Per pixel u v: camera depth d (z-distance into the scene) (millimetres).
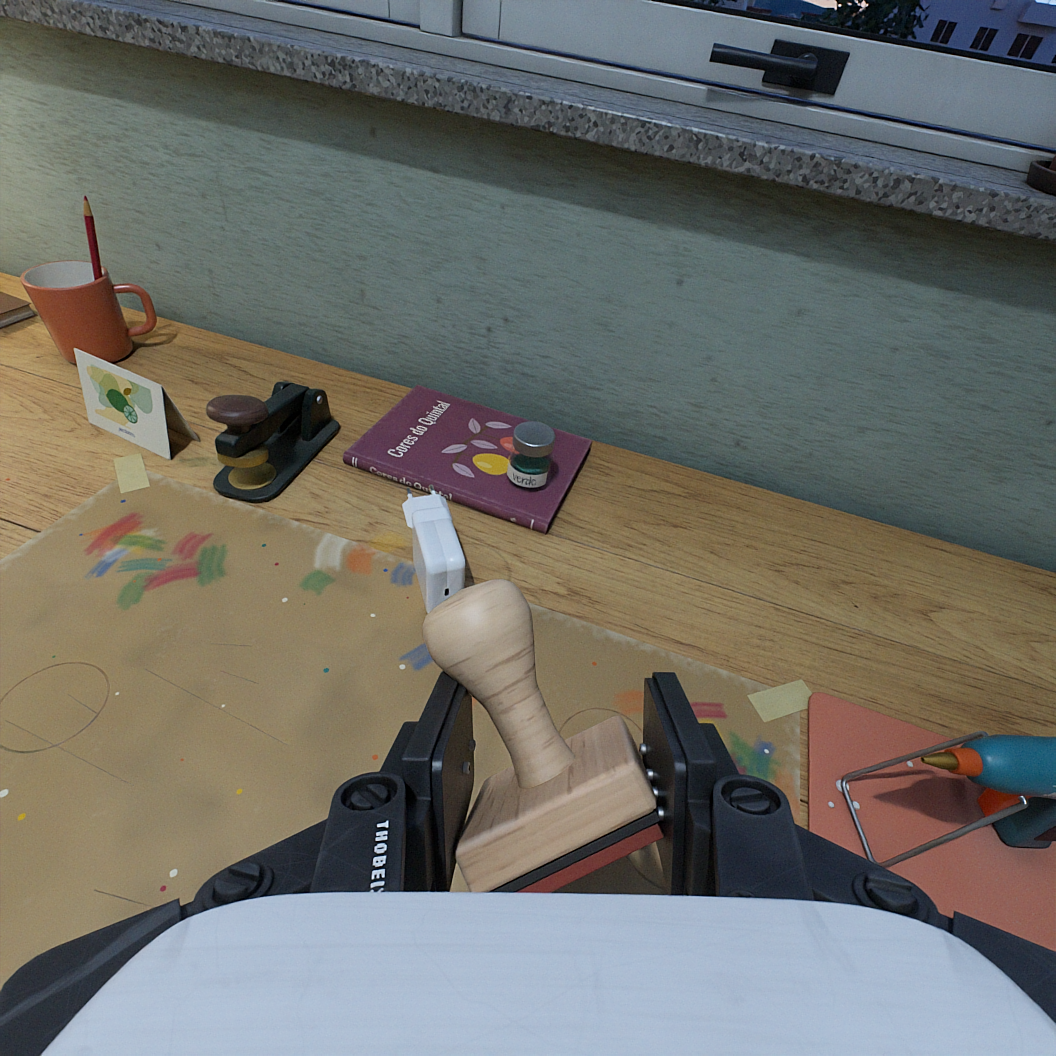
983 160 463
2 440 530
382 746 373
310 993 56
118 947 79
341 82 473
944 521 599
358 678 404
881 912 66
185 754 355
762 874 80
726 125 445
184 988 57
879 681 458
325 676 402
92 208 663
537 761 130
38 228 706
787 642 474
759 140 417
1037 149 469
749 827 89
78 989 73
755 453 613
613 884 333
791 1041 50
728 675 444
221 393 621
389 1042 50
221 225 627
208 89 537
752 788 101
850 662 468
